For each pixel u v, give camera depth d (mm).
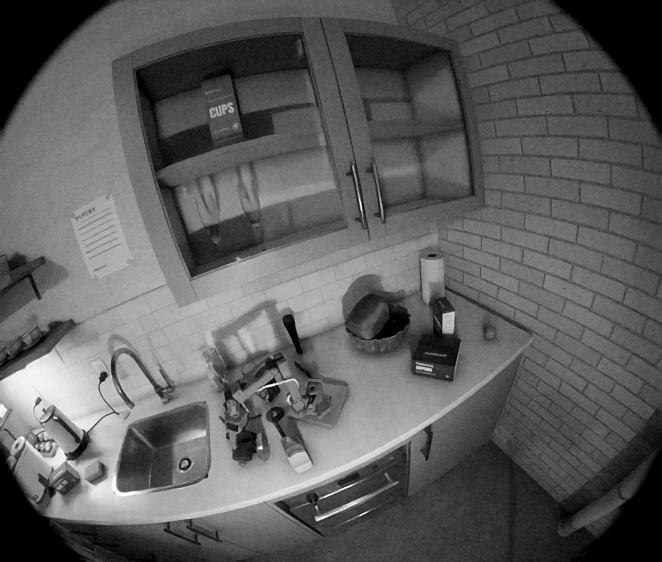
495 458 1088
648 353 329
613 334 465
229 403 549
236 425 572
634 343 384
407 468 834
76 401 759
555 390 735
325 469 558
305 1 571
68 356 699
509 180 712
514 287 861
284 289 998
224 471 578
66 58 293
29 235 497
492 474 1008
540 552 472
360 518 915
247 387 567
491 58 502
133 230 709
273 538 706
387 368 850
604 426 484
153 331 844
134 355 761
